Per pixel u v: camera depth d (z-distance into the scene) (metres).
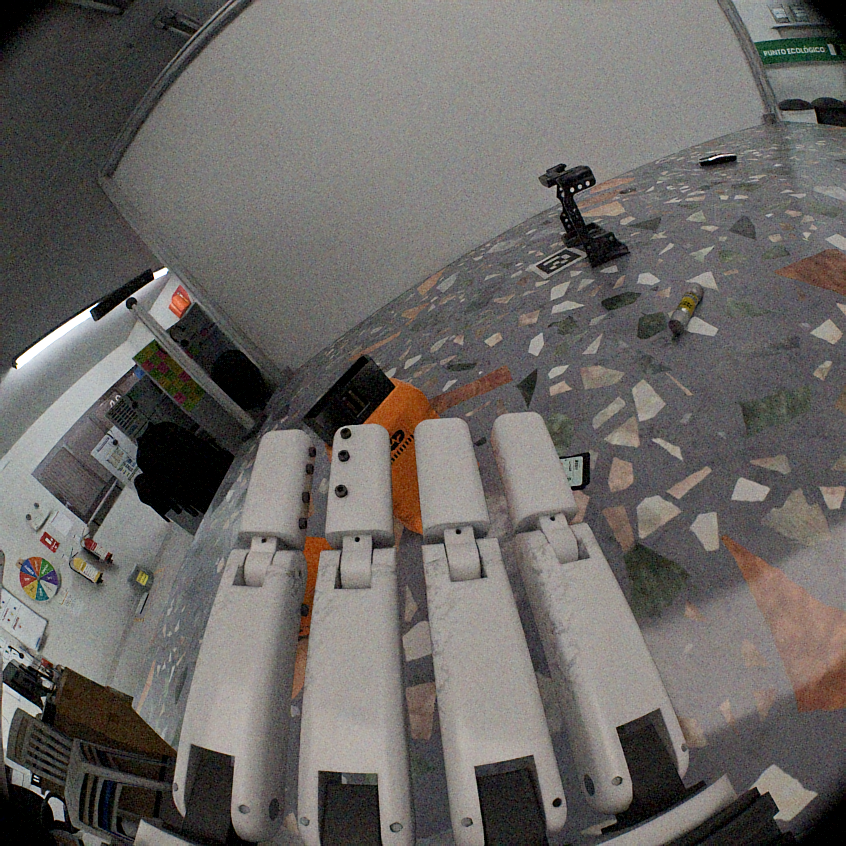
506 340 0.318
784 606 0.063
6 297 0.904
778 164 0.211
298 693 0.163
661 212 0.314
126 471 2.457
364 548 0.060
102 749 0.572
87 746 0.504
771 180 0.205
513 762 0.085
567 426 0.200
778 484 0.092
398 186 0.583
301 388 0.680
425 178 0.572
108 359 3.633
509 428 0.078
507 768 0.084
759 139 0.288
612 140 0.478
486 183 0.573
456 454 0.073
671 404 0.160
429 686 0.132
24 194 0.579
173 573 2.676
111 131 0.821
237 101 0.430
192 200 0.564
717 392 0.142
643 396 0.176
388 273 0.706
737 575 0.086
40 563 1.829
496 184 0.573
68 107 0.441
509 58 0.391
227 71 0.376
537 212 0.604
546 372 0.249
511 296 0.383
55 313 1.629
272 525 0.061
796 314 0.123
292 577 0.055
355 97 0.456
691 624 0.087
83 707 0.576
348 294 0.738
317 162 0.543
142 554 3.147
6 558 1.458
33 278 1.086
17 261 0.836
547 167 0.539
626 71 0.363
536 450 0.073
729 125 0.369
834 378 0.088
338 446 0.075
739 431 0.121
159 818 0.526
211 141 0.480
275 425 0.611
